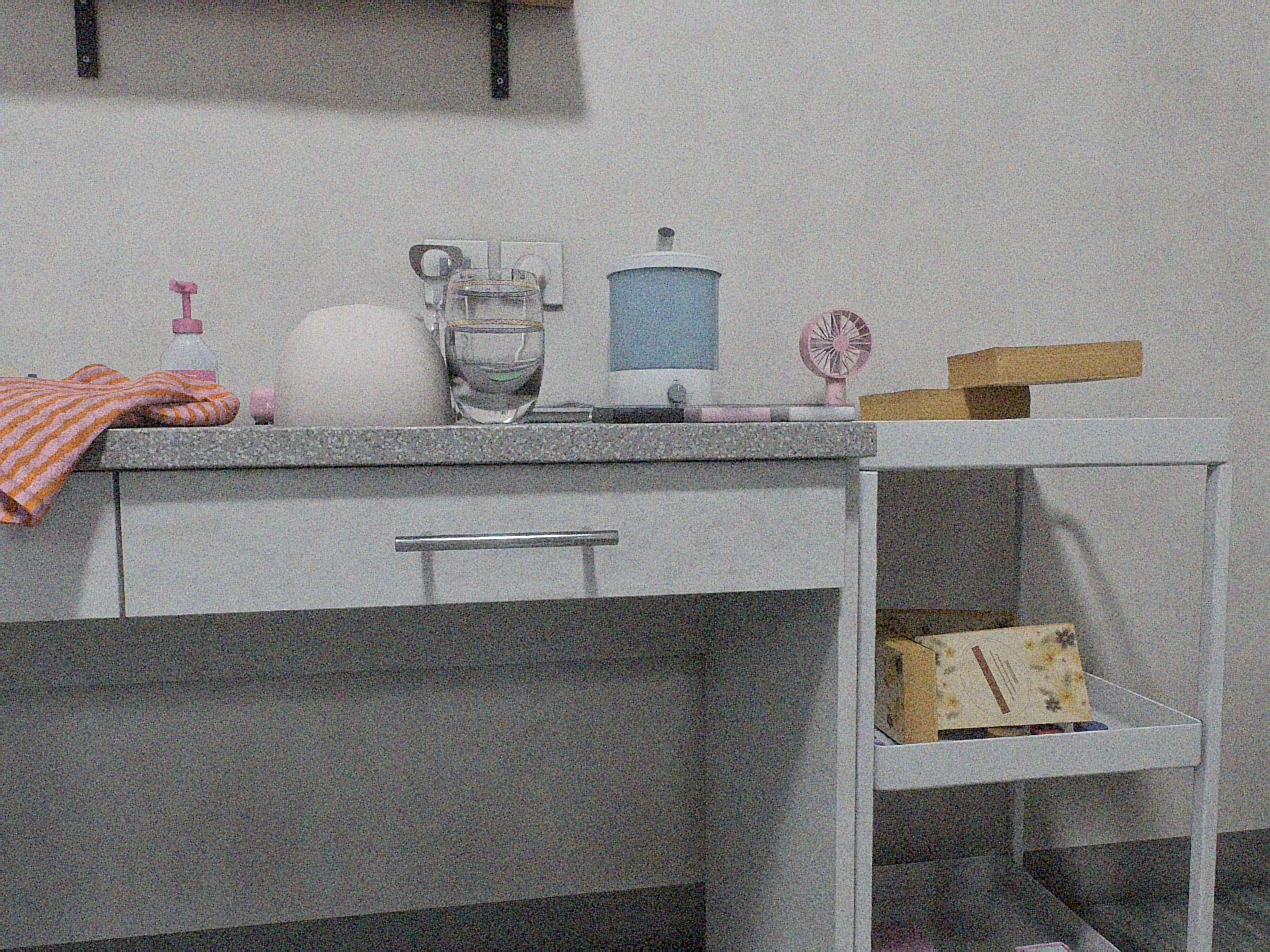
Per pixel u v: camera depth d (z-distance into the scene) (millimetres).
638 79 1151
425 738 1168
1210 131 1291
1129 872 1360
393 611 1128
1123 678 1334
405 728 1163
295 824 1149
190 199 1074
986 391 1027
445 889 1188
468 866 1190
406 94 1106
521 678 1183
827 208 1205
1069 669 963
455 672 1168
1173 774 1360
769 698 943
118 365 1074
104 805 1109
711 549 710
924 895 1254
